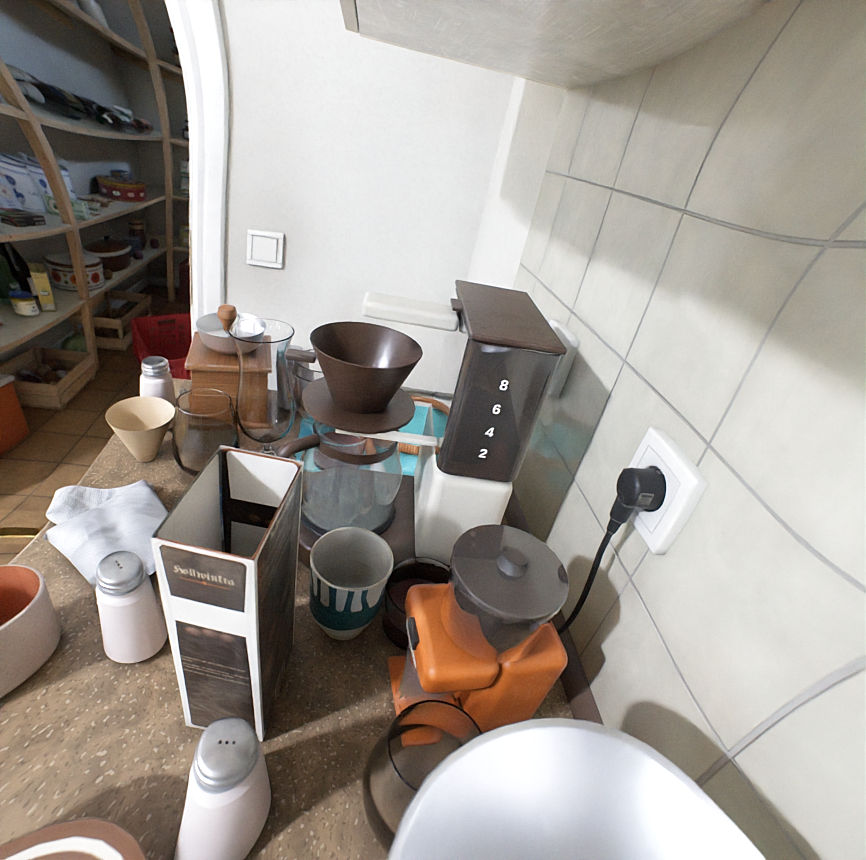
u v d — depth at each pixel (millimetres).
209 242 1058
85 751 372
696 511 364
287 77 914
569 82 621
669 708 359
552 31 430
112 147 2854
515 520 691
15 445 1867
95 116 2314
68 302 2180
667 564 389
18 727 384
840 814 269
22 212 1923
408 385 1320
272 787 366
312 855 341
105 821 319
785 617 278
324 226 1082
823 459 266
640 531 410
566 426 592
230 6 862
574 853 249
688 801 235
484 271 1035
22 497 1652
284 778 373
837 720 261
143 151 3161
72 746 374
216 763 283
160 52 2927
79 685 404
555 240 682
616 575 457
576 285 605
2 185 1937
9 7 2380
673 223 422
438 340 1257
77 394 2244
